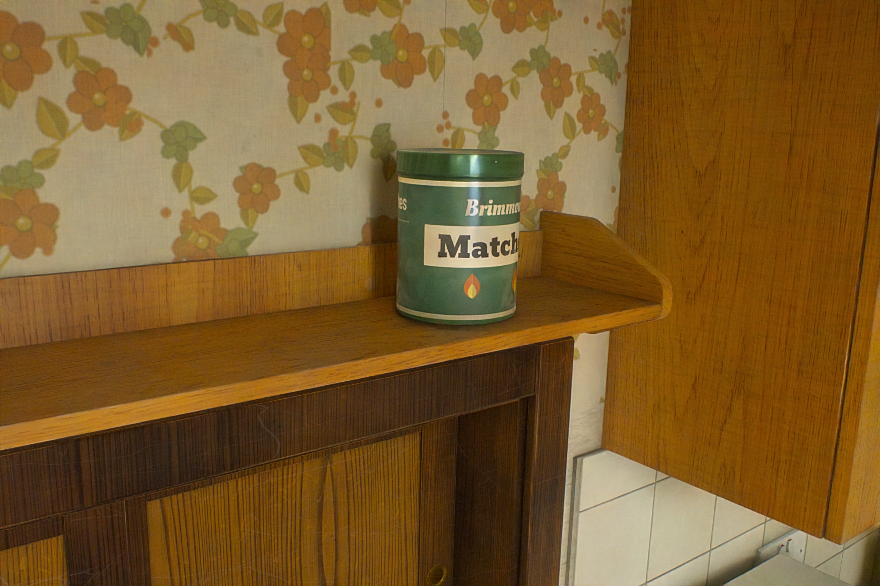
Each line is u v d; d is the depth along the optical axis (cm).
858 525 82.2
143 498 79.2
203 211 66.7
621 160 96.7
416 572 103.8
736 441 88.5
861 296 76.2
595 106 92.3
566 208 92.5
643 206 94.8
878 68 72.5
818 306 79.5
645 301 79.3
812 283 79.7
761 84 81.5
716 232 87.6
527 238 88.7
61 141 59.2
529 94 86.0
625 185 96.5
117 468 64.4
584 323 72.2
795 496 83.6
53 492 61.7
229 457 70.3
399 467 98.9
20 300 58.8
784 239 81.5
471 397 86.4
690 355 92.0
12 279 58.2
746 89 82.9
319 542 93.7
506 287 69.6
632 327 98.1
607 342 101.3
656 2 90.1
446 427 101.8
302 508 91.4
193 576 84.6
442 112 79.5
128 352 58.6
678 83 89.1
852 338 77.9
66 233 60.6
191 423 67.6
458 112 80.7
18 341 59.2
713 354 89.6
